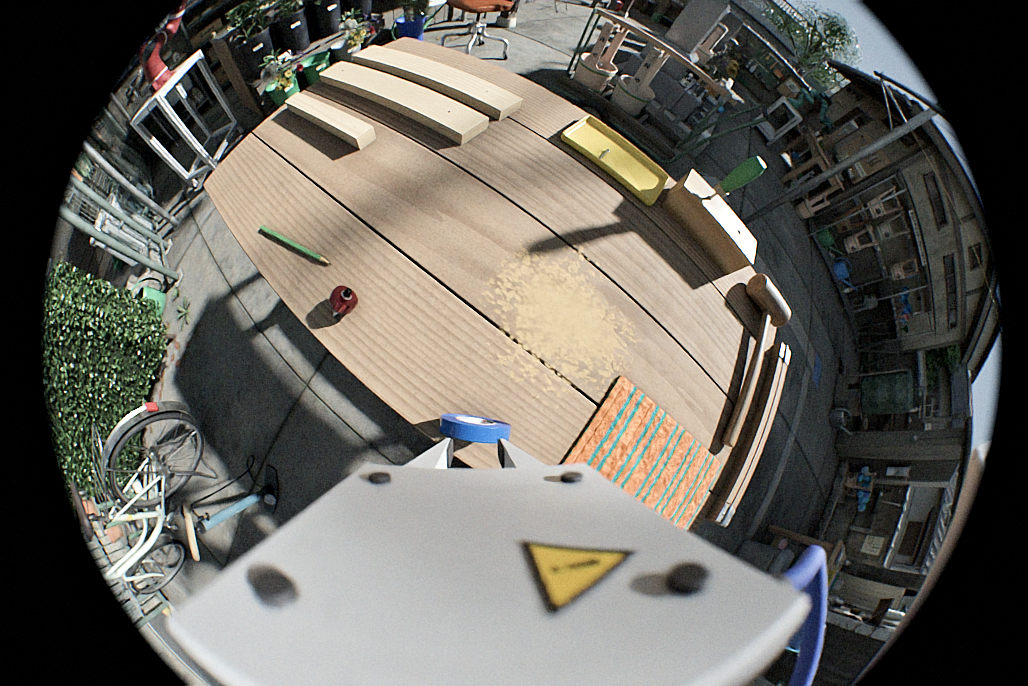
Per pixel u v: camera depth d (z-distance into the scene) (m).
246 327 0.861
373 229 0.322
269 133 0.289
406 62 0.344
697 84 1.351
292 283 0.283
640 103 1.080
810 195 2.068
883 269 1.370
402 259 0.320
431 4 1.093
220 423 0.757
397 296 0.313
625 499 0.052
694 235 0.423
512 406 0.323
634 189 0.401
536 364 0.336
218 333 0.810
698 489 0.359
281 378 0.883
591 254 0.375
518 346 0.334
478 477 0.069
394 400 0.296
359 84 0.316
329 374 0.939
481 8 0.847
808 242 2.045
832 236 1.846
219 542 0.597
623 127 1.220
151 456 0.332
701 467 0.365
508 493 0.059
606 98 1.226
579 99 1.204
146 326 0.430
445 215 0.339
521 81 0.414
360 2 0.615
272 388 0.866
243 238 0.267
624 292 0.382
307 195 0.300
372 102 0.341
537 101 0.409
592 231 0.381
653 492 0.341
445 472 0.072
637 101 1.070
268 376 0.867
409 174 0.337
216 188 0.253
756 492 1.321
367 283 0.307
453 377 0.314
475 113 0.349
